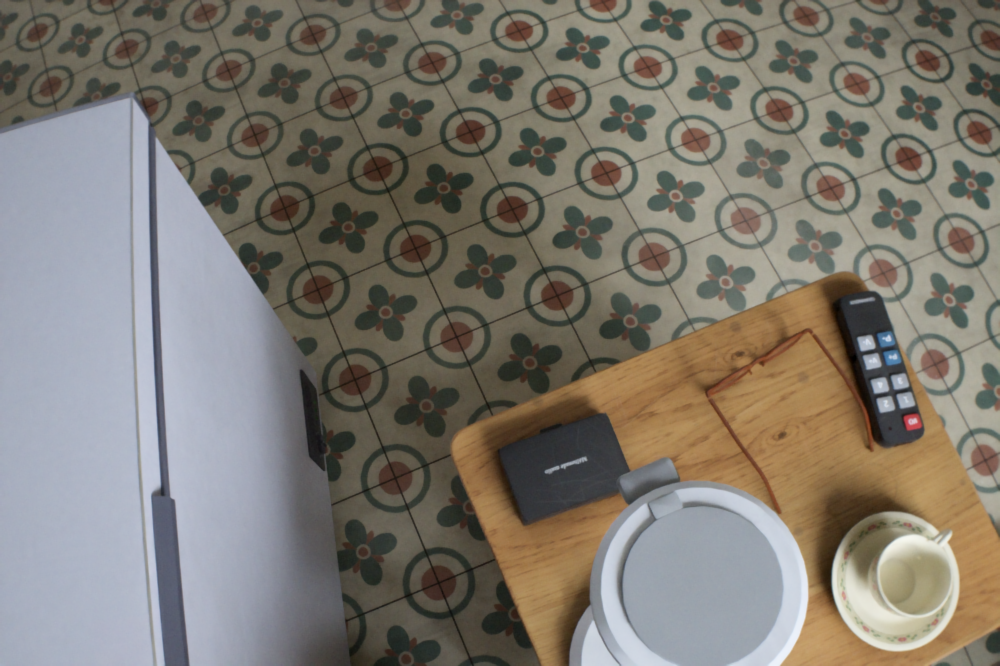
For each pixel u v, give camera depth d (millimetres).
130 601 670
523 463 870
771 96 1633
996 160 1545
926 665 798
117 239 745
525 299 1595
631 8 1718
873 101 1605
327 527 1451
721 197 1595
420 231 1652
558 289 1592
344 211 1682
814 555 837
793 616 520
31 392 721
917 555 797
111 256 742
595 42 1707
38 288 744
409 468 1550
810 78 1632
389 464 1556
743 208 1585
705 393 852
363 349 1611
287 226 1690
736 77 1651
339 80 1757
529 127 1677
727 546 533
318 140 1728
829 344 883
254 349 1146
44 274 746
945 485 834
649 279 1575
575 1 1737
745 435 873
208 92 1794
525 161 1660
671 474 558
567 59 1704
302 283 1657
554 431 873
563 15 1732
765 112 1626
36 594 679
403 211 1666
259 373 1154
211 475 885
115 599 671
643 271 1580
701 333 903
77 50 1878
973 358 1465
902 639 790
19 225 762
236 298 1091
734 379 883
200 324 923
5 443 713
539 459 869
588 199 1626
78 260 745
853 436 858
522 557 874
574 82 1690
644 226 1600
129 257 740
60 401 715
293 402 1341
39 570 683
